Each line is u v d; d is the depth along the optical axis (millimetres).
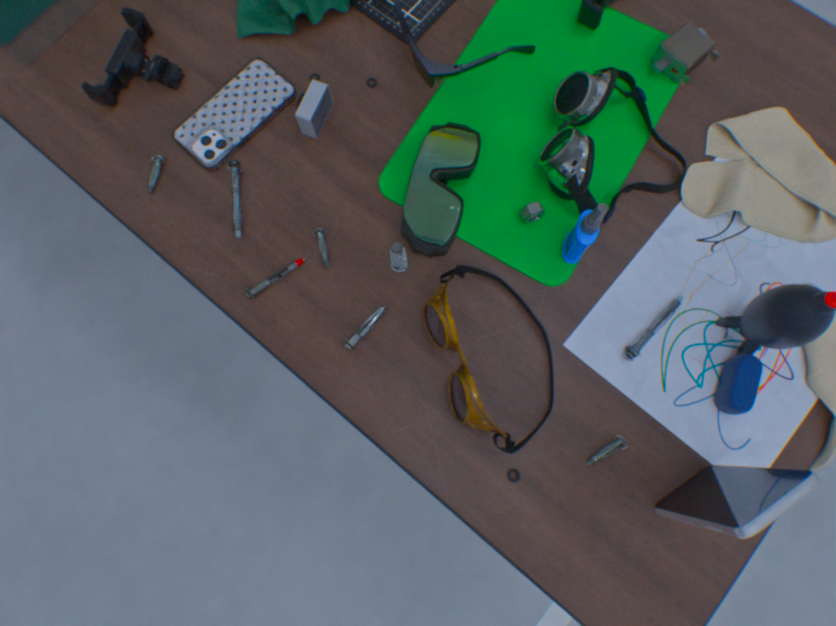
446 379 607
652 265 631
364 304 629
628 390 599
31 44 724
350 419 600
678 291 623
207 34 721
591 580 555
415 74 699
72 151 685
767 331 527
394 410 600
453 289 631
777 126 662
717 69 689
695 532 563
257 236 652
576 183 601
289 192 665
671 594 551
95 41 723
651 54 692
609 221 645
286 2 689
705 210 642
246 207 661
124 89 705
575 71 632
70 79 710
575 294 626
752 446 581
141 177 675
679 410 592
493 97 684
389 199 658
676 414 591
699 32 664
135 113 696
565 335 615
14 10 703
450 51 705
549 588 555
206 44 717
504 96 684
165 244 653
